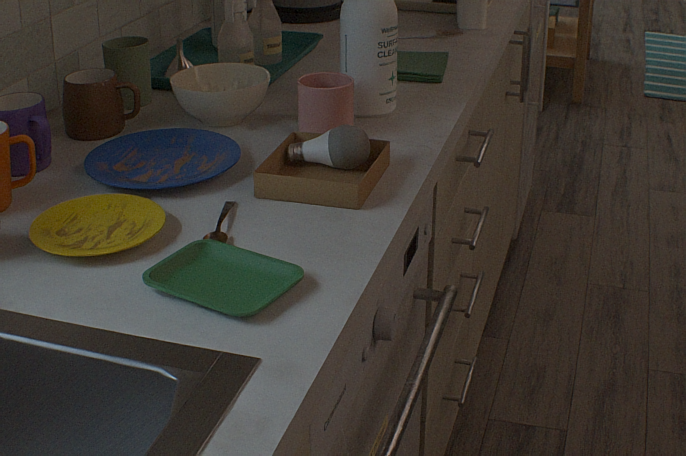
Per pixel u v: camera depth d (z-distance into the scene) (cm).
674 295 272.1
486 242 218.3
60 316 89.9
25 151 120.2
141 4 169.4
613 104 431.0
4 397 89.7
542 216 321.2
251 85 143.1
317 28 190.3
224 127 137.5
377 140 123.2
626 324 258.1
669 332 253.8
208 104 132.3
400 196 115.3
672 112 422.6
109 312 90.7
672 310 264.4
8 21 130.6
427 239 141.5
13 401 89.6
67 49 147.5
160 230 107.0
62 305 91.8
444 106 145.8
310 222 108.8
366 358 109.2
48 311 90.8
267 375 81.5
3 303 92.0
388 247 103.7
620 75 473.9
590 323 258.9
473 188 183.7
